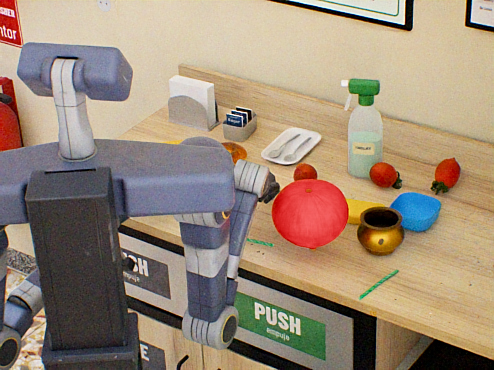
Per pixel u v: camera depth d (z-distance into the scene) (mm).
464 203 2513
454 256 2342
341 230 2293
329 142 2774
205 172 1887
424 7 2521
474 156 2578
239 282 2436
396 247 2335
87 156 1942
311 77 2798
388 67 2652
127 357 1944
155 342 2702
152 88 3140
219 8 2865
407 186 2584
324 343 2371
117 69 1865
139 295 2662
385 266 2322
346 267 2324
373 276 2294
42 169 1917
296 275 2308
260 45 2844
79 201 1793
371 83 2502
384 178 2536
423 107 2648
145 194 1886
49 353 1945
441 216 2472
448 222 2451
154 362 2741
